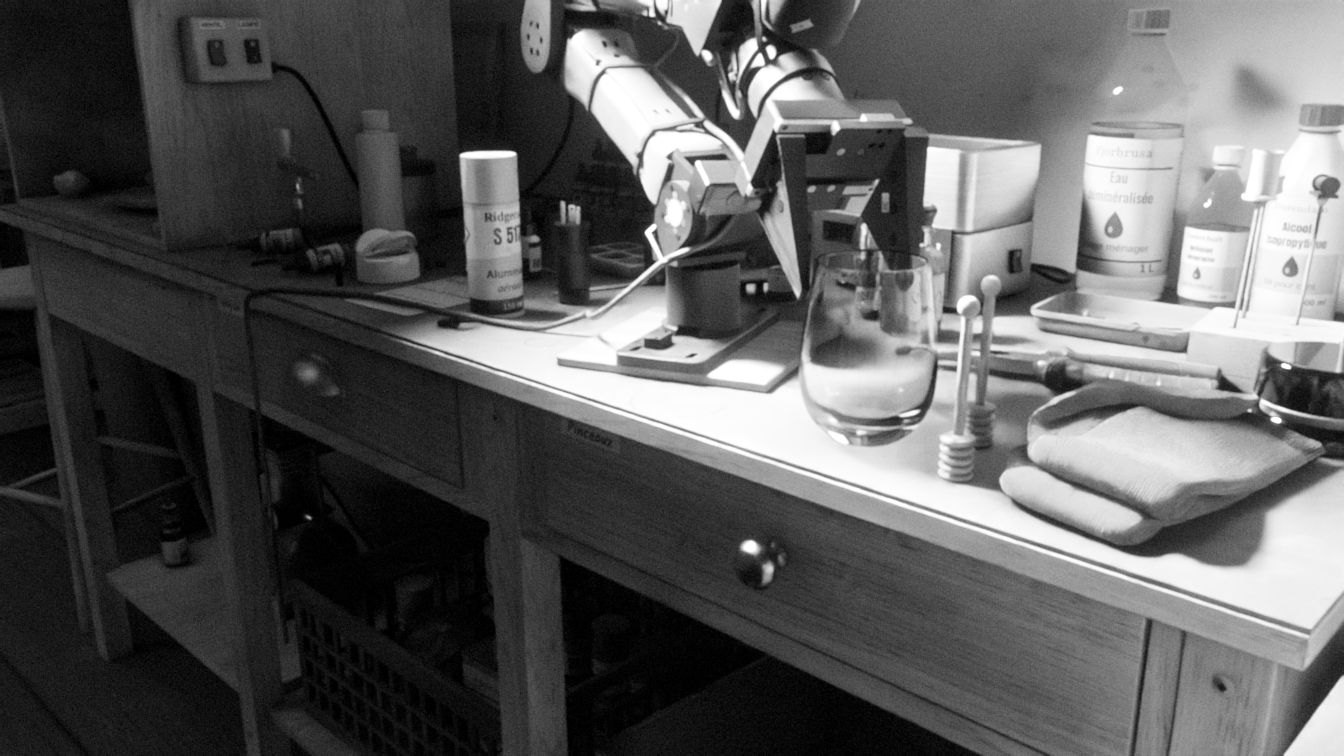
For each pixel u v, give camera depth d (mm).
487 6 1834
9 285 2066
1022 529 610
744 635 818
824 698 1348
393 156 1299
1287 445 681
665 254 904
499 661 1060
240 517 1463
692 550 834
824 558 744
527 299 1132
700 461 764
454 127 1650
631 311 1081
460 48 1869
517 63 1812
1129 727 615
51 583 2271
